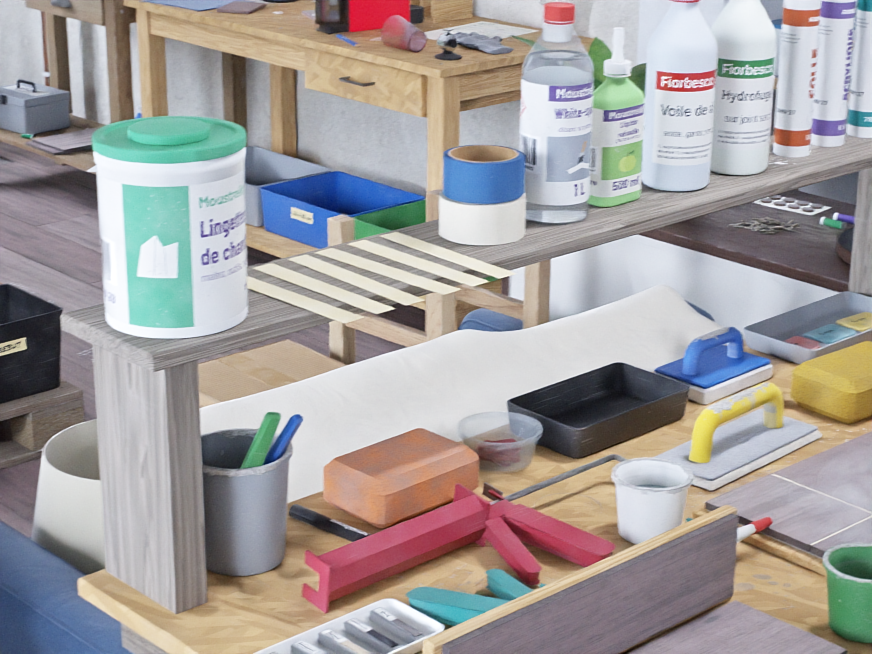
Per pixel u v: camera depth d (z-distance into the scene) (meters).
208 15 5.262
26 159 7.059
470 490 2.051
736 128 2.381
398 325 3.121
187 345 1.789
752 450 2.274
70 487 2.704
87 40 6.850
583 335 2.880
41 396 4.370
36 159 7.060
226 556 1.971
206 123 1.818
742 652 1.786
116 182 1.765
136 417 1.868
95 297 5.512
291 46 5.038
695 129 2.301
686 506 2.155
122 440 1.899
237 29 5.144
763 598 1.942
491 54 4.751
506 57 4.715
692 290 3.392
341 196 5.636
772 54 2.368
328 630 1.838
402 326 3.116
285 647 1.814
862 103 2.595
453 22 5.181
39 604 2.468
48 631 2.435
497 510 2.054
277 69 5.918
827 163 2.471
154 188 1.752
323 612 1.907
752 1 2.352
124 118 5.793
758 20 2.349
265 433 1.912
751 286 3.286
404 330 3.102
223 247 1.798
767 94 2.379
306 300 1.914
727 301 3.335
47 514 2.746
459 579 1.978
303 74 5.941
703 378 2.469
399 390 2.642
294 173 5.787
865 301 2.796
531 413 2.309
